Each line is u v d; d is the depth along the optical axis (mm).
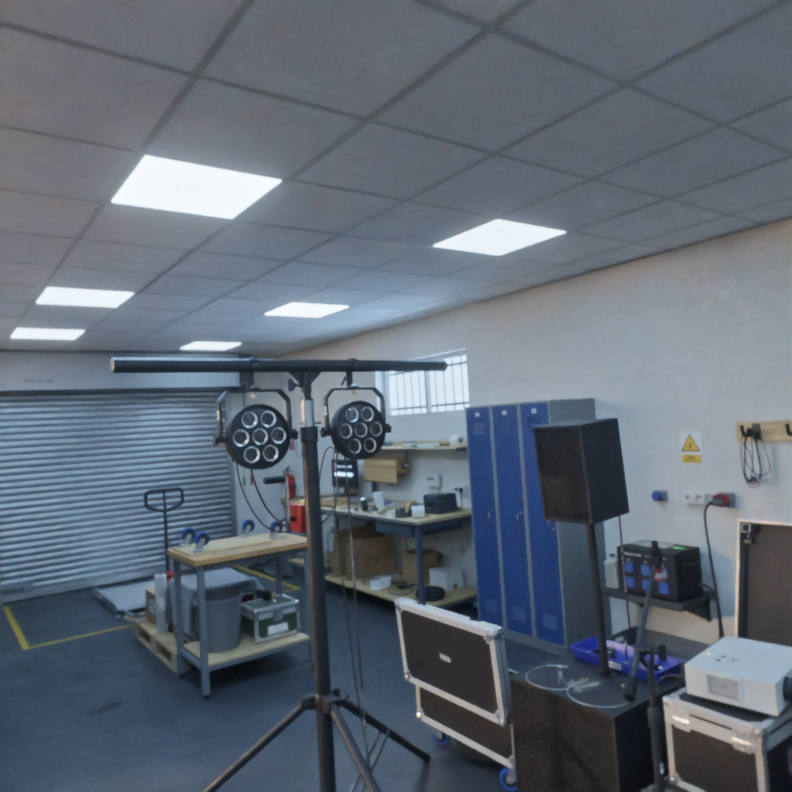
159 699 4283
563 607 4566
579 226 3702
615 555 4802
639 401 4611
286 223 3324
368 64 1904
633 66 2006
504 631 5069
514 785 2983
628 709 2374
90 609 6689
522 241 3945
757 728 2025
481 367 5909
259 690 4330
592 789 2411
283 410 9189
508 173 2826
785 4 1733
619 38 1850
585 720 2430
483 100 2162
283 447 2413
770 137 2612
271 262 4077
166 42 1737
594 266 4751
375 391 2714
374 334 7295
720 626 3870
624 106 2266
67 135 2228
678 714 2237
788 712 2123
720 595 4171
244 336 7156
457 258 4265
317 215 3229
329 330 7099
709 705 2207
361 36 1764
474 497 5282
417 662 3368
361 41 1787
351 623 5674
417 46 1828
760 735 2016
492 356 5791
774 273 3862
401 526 5644
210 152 2433
